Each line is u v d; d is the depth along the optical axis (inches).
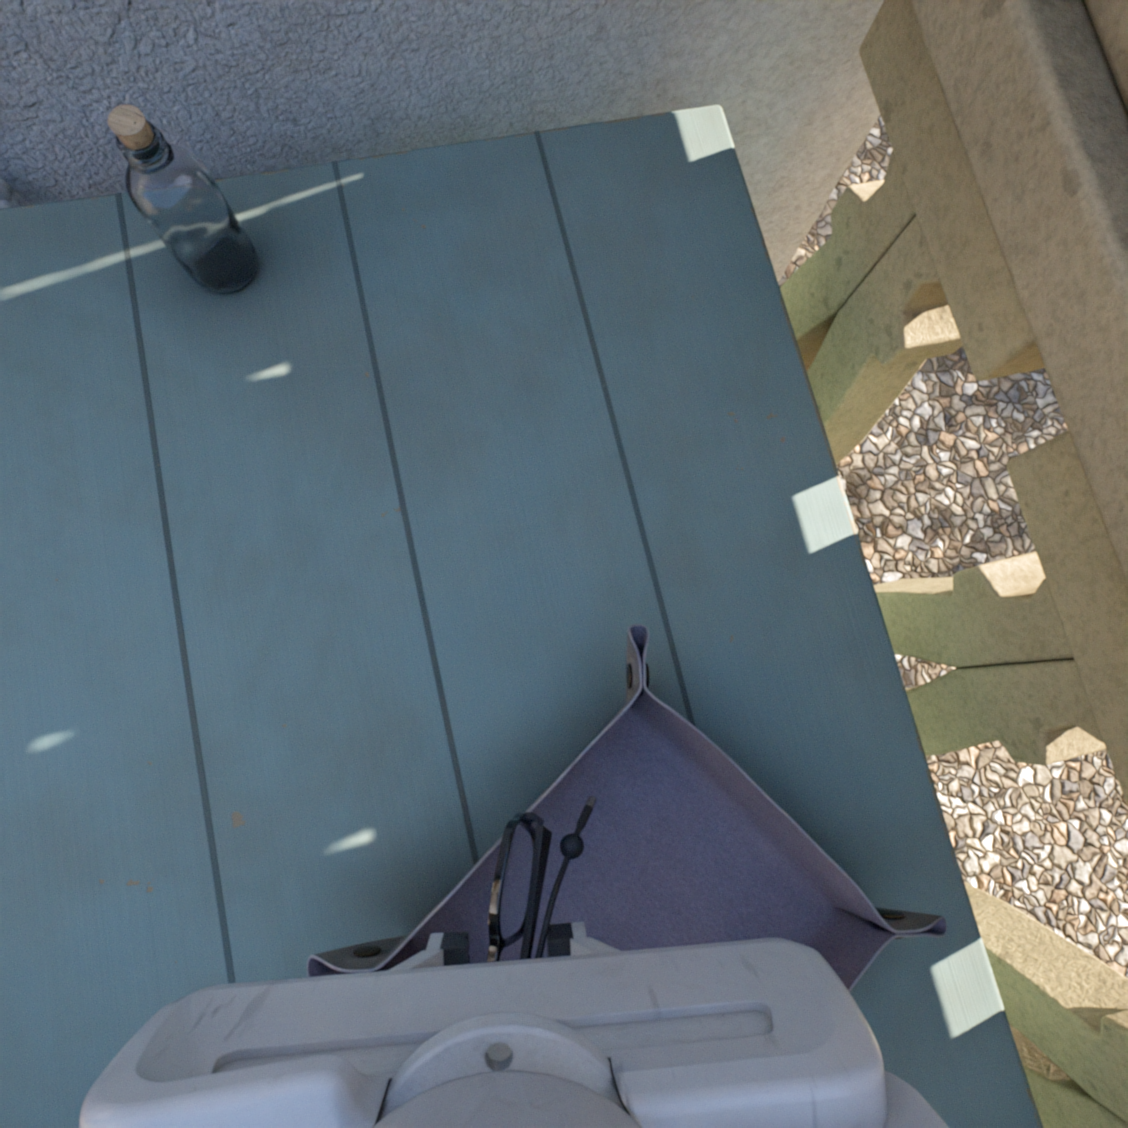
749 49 19.24
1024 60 9.98
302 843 13.51
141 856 13.27
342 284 15.73
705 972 8.01
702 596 14.95
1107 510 10.17
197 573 14.33
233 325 15.38
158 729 13.72
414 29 16.49
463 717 14.16
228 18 15.33
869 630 15.06
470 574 14.70
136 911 13.09
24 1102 12.43
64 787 13.41
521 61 18.02
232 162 18.92
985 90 10.70
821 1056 6.37
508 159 16.61
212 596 14.26
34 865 13.13
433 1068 6.11
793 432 15.79
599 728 14.30
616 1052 6.59
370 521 14.77
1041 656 14.40
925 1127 6.18
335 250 15.87
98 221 15.62
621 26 17.66
